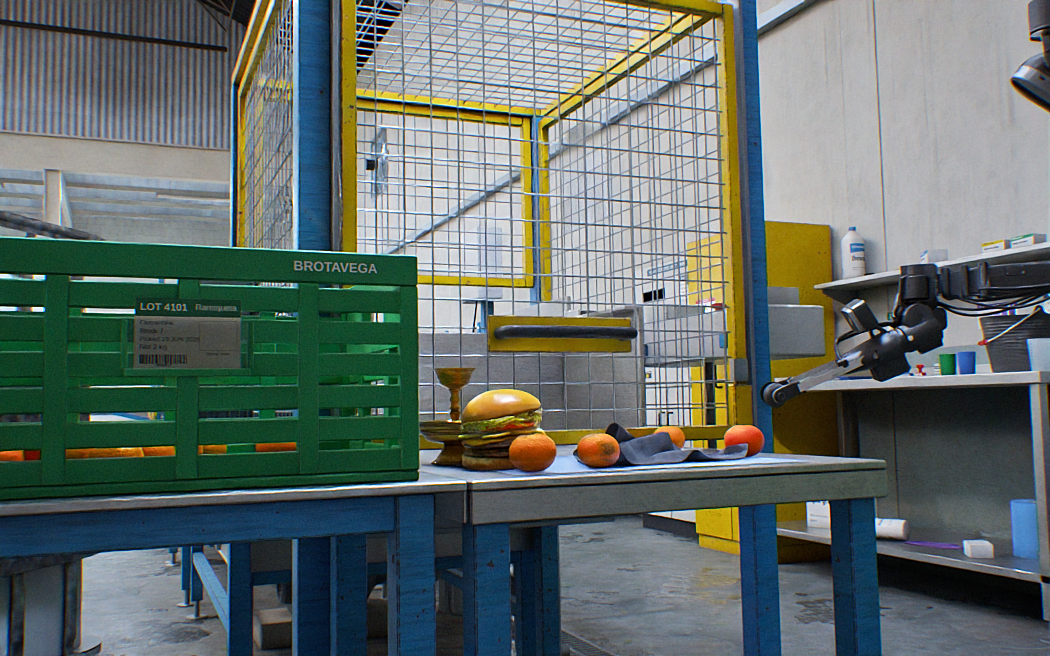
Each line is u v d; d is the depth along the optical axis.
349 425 1.073
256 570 2.359
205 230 23.113
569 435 1.574
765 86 5.690
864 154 4.918
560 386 2.201
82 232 1.972
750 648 1.721
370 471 1.079
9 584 1.793
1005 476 4.105
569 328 1.531
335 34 1.471
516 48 9.347
